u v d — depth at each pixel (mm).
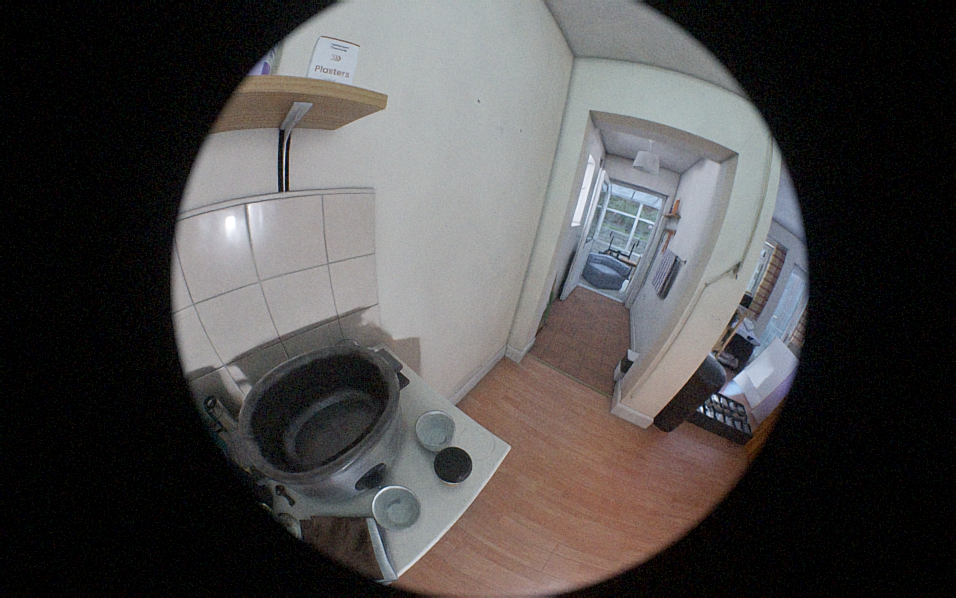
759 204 584
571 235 2564
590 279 4198
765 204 556
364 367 376
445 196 630
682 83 622
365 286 506
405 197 514
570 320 2702
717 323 890
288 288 336
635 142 2012
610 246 5397
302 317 380
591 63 866
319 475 161
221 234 190
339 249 412
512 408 1422
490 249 994
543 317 2661
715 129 621
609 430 1294
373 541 170
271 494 152
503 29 453
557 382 1710
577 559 494
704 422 1190
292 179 277
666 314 1291
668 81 667
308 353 329
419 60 346
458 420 451
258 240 257
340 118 228
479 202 784
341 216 387
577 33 659
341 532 161
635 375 1382
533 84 729
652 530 546
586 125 1050
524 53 589
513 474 983
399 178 475
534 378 1721
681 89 644
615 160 2843
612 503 786
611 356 2129
